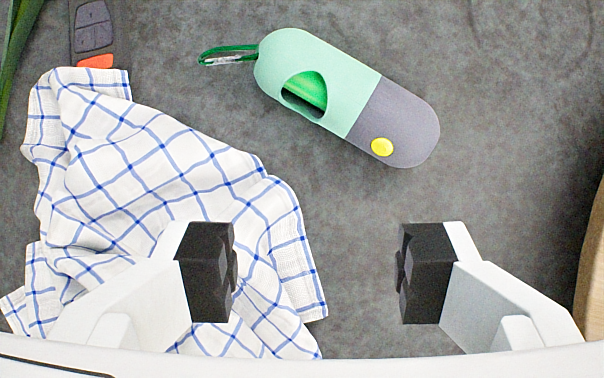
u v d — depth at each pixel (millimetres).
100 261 216
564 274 254
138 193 233
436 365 52
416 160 221
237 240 224
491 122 248
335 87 210
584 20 241
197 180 244
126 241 251
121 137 237
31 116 254
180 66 251
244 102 251
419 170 252
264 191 238
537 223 252
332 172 253
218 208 255
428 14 244
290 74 211
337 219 255
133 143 226
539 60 244
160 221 256
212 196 254
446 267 85
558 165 249
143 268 82
